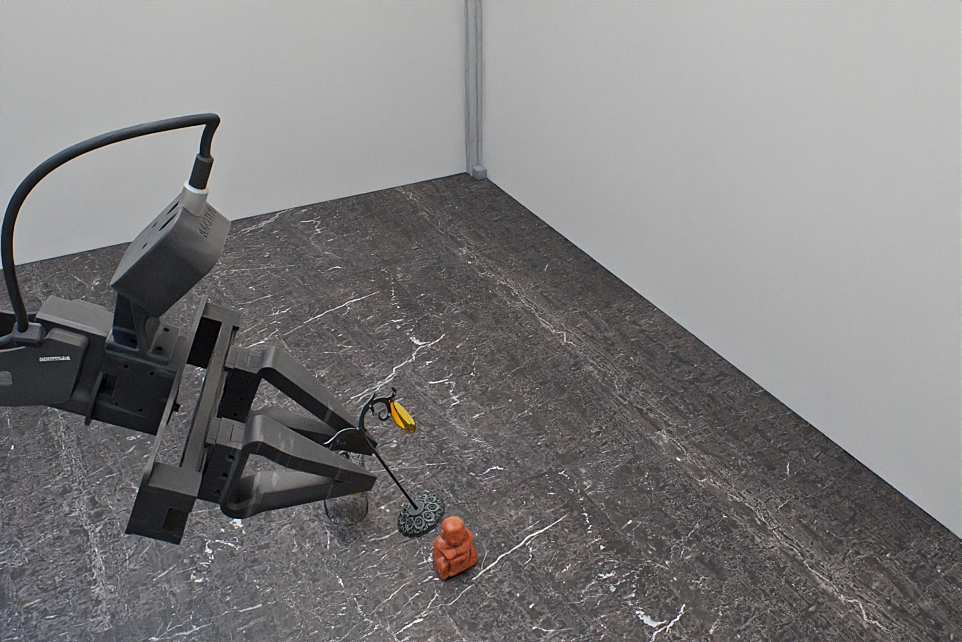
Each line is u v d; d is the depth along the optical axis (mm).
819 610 731
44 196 1207
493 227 1322
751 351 988
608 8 1066
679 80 983
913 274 771
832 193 830
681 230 1046
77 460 892
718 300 1017
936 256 746
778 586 752
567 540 798
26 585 758
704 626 718
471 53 1374
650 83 1030
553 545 793
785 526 810
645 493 847
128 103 1200
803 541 795
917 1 704
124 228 1278
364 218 1350
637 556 781
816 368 904
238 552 788
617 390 984
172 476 401
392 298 1152
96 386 434
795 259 893
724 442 909
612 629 717
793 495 844
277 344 1065
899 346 804
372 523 817
